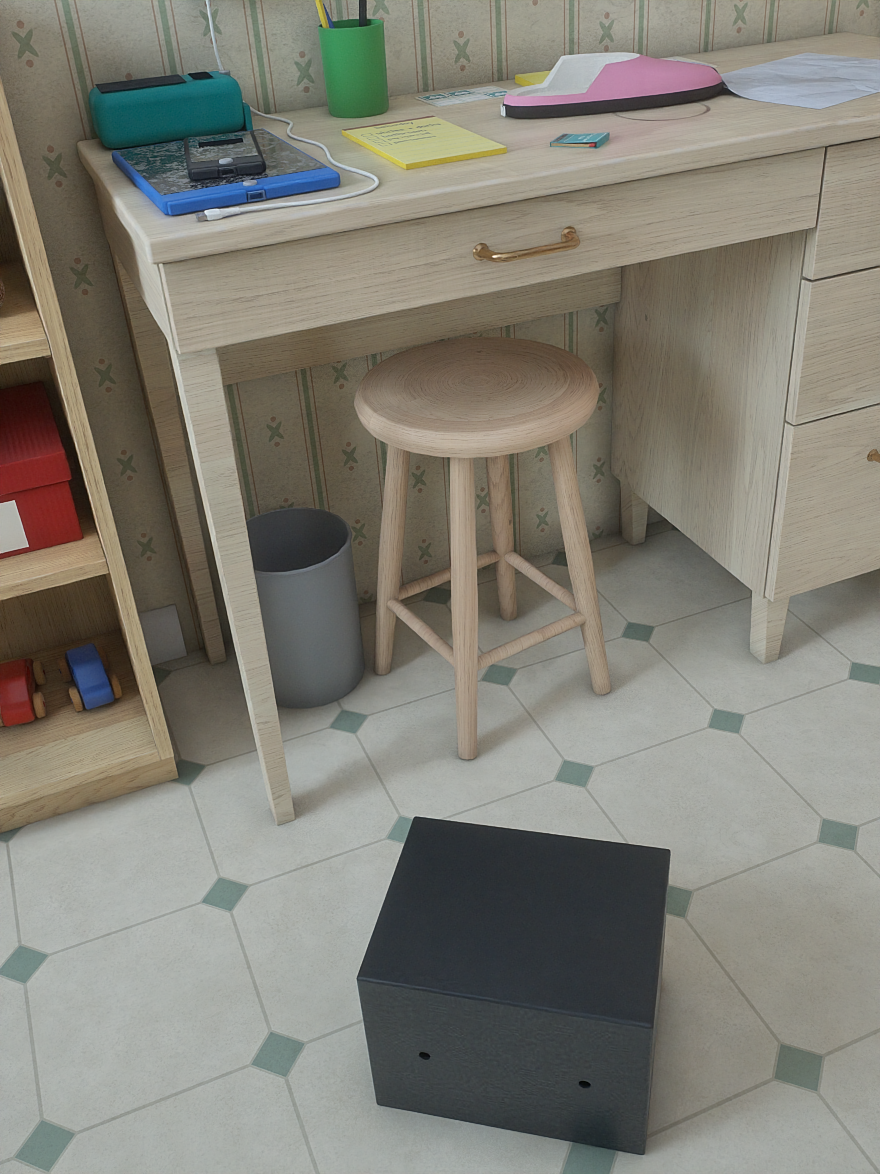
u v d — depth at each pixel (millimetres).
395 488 1462
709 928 1242
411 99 1403
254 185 1043
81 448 1190
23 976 1242
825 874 1295
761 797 1402
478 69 1457
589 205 1128
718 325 1472
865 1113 1057
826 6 1603
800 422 1383
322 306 1072
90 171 1242
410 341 1589
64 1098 1117
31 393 1383
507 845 1103
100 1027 1183
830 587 1768
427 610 1780
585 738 1511
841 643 1649
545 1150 1045
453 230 1085
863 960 1196
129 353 1464
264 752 1343
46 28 1251
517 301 1623
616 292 1680
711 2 1534
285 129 1300
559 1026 956
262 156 1094
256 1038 1161
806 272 1287
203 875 1349
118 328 1443
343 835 1390
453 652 1427
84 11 1257
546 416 1276
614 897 1042
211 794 1463
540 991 963
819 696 1554
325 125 1305
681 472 1657
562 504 1424
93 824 1431
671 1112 1068
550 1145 1049
